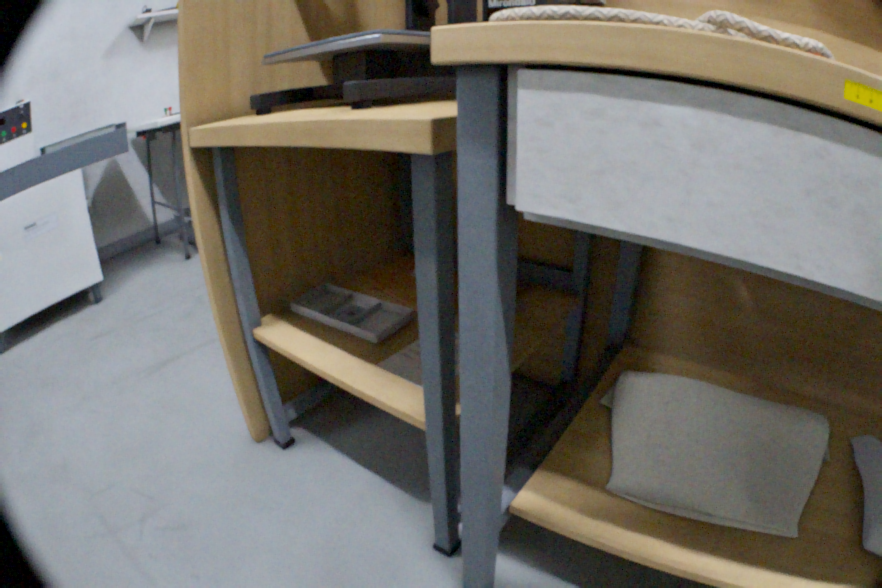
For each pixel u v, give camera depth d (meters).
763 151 0.231
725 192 0.256
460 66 0.345
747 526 0.505
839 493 0.512
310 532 0.784
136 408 1.061
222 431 1.026
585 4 0.801
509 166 0.361
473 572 0.627
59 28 1.403
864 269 0.210
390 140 0.438
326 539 0.773
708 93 0.238
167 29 2.044
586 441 0.715
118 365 1.240
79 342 1.347
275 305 0.973
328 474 0.932
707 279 0.882
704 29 0.246
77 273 1.514
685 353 0.968
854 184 0.199
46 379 1.110
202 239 0.782
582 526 0.561
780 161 0.226
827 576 0.384
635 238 0.324
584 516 0.576
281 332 0.852
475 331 0.439
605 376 0.874
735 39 0.209
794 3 0.551
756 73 0.210
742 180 0.247
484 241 0.396
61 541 0.591
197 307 1.628
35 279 1.319
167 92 2.222
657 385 0.769
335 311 0.921
